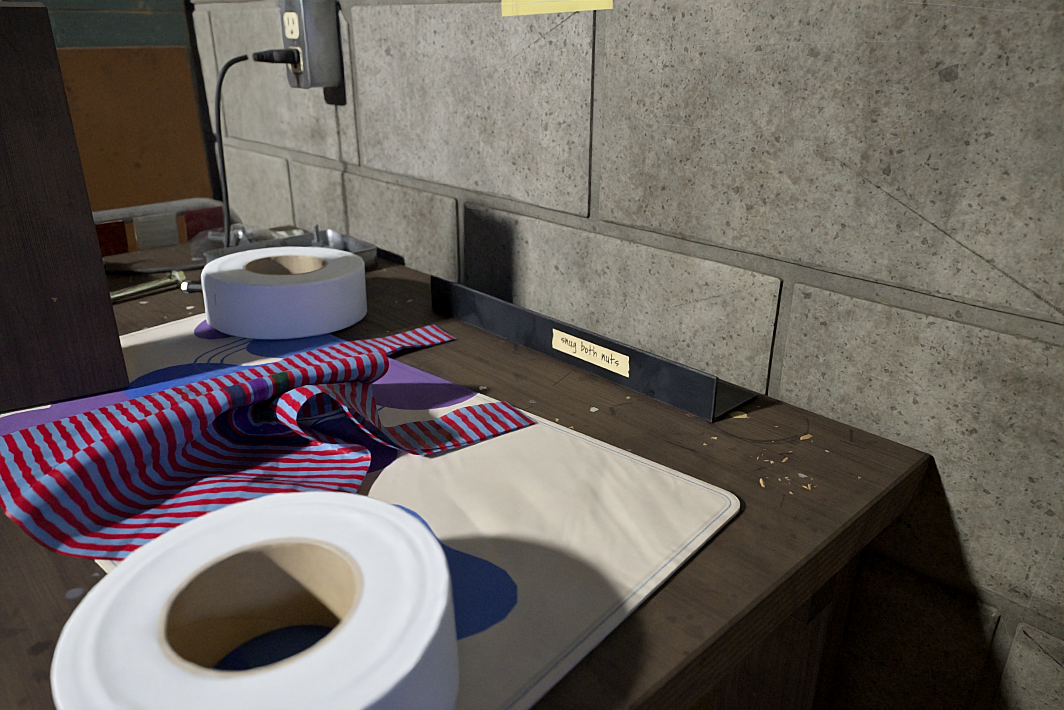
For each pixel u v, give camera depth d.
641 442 0.566
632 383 0.644
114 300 0.847
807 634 0.616
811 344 0.603
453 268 0.919
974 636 0.569
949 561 0.568
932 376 0.541
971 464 0.538
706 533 0.459
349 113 0.994
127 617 0.319
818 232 0.574
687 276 0.672
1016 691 0.558
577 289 0.776
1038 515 0.515
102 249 1.018
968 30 0.470
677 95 0.631
